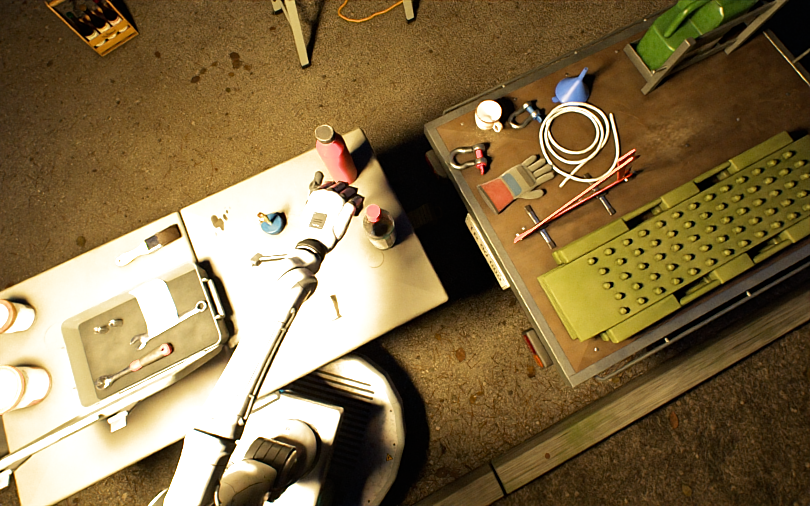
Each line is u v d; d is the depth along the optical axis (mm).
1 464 710
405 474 1637
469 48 2146
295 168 1174
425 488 1623
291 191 1156
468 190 1283
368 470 1406
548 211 1261
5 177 2006
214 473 591
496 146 1321
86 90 2125
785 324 1648
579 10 2195
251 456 889
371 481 1397
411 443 1666
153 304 1050
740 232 1148
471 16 2198
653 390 1593
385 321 1058
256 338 680
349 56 2148
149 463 1665
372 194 1149
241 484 735
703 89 1361
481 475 1547
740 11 1162
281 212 1140
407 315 1061
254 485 774
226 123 2060
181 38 2194
